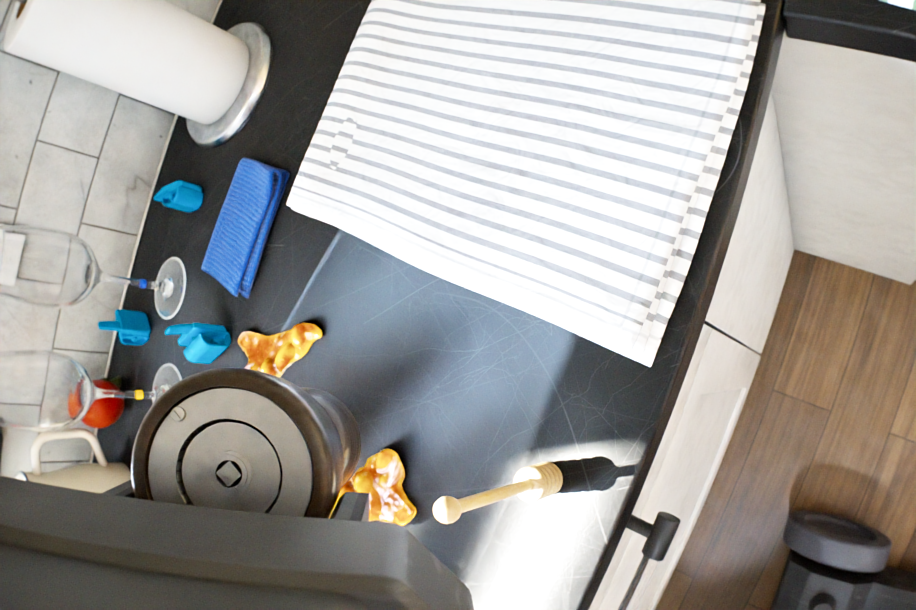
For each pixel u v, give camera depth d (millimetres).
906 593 740
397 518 385
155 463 138
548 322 350
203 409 143
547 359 347
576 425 332
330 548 94
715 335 503
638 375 316
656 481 493
